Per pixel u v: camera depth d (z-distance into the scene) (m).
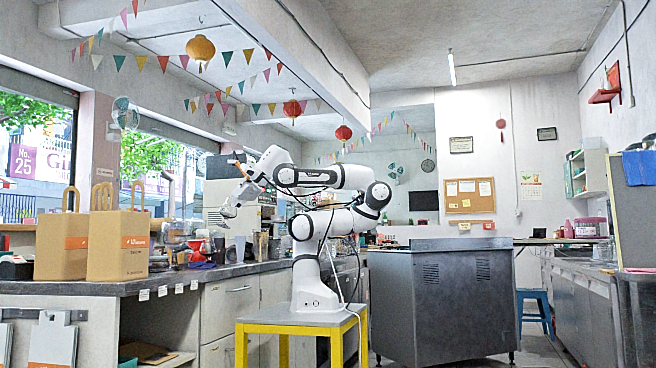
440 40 5.183
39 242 1.389
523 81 6.465
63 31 4.273
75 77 4.635
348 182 1.887
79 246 1.399
